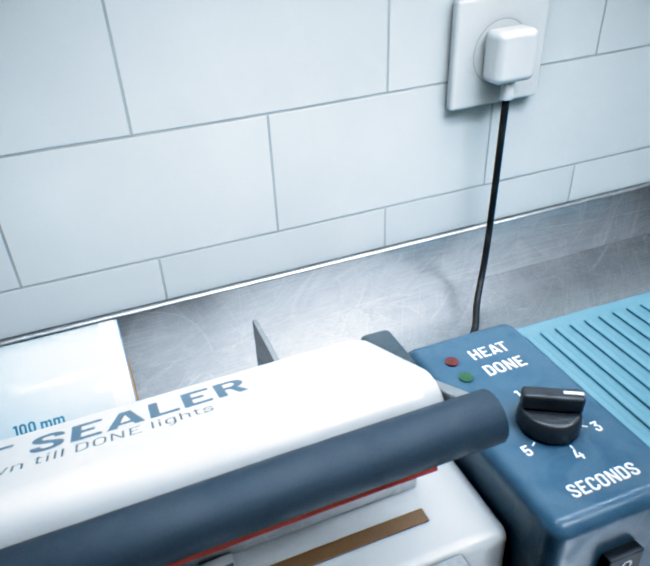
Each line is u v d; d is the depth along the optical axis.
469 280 0.641
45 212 0.460
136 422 0.267
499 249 0.635
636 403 0.485
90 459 0.239
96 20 0.413
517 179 0.605
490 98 0.539
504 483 0.322
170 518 0.208
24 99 0.420
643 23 0.570
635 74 0.594
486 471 0.336
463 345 0.402
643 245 0.682
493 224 0.616
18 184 0.444
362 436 0.232
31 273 0.479
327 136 0.511
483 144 0.571
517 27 0.499
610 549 0.312
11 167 0.437
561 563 0.302
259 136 0.490
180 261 0.518
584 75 0.574
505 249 0.637
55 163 0.446
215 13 0.436
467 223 0.609
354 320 0.594
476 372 0.380
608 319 0.569
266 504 0.216
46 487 0.227
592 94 0.588
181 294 0.533
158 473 0.231
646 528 0.315
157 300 0.528
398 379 0.263
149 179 0.475
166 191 0.485
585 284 0.626
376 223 0.571
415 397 0.260
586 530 0.296
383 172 0.547
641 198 0.672
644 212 0.684
